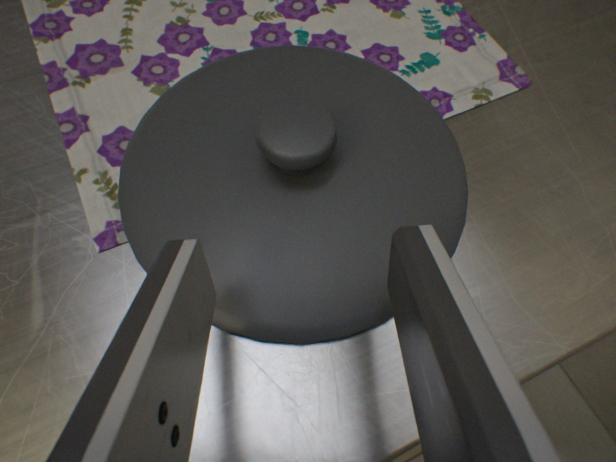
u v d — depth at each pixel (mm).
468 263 140
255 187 140
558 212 150
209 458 113
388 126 155
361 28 189
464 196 145
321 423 117
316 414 118
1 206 144
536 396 423
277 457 113
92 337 126
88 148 155
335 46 183
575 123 169
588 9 200
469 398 53
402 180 144
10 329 126
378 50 183
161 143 148
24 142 156
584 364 341
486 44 187
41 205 145
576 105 173
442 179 146
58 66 172
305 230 134
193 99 158
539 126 168
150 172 143
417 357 73
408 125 156
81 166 151
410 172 146
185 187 140
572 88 177
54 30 181
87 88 167
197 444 114
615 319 134
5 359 122
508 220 148
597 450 370
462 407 53
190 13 189
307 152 124
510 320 132
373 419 118
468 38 188
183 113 155
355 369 124
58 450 50
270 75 164
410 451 870
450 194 143
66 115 161
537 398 423
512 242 144
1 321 127
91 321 128
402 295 83
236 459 113
